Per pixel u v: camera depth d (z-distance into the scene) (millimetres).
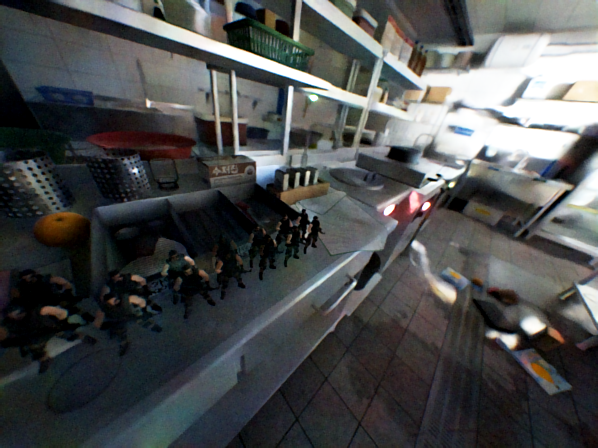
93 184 563
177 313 283
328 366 949
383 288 1455
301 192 654
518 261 2119
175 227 447
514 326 1342
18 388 194
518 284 1762
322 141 2173
